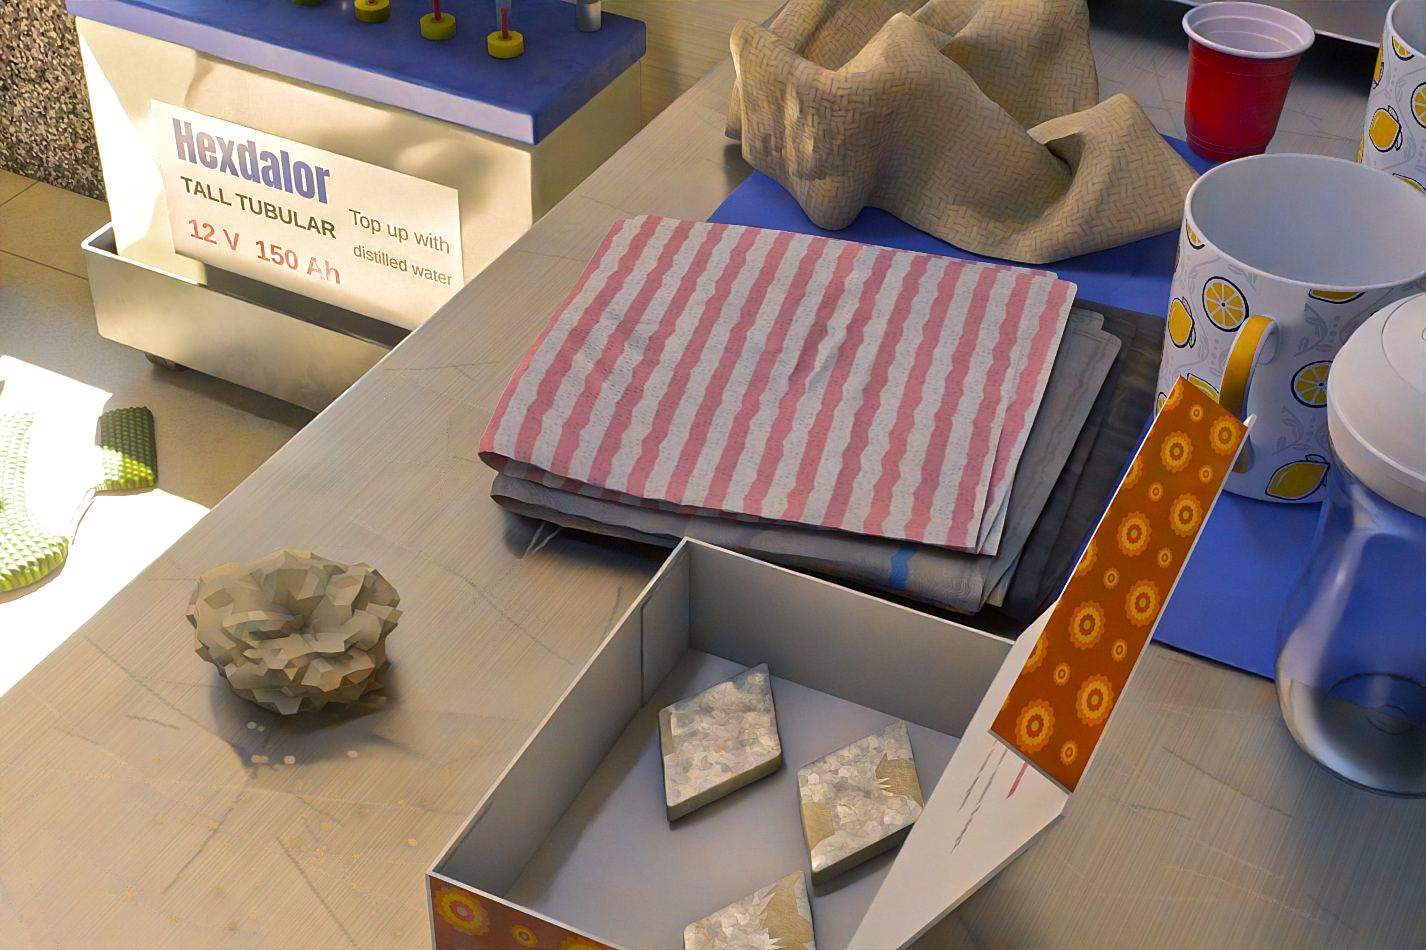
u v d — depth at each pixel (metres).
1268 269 0.728
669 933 0.555
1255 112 0.849
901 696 0.612
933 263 0.776
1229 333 0.664
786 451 0.687
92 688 0.624
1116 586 0.454
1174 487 0.481
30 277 2.392
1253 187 0.708
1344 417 0.534
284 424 2.187
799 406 0.706
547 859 0.574
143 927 0.556
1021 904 0.566
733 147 0.876
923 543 0.648
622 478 0.671
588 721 0.584
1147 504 0.474
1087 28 0.850
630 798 0.592
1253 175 0.705
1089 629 0.442
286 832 0.582
